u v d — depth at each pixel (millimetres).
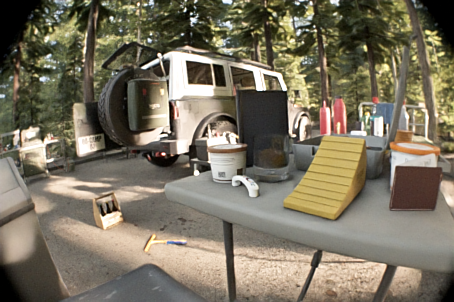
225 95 3329
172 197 497
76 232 1688
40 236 725
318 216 304
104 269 1226
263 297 1028
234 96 3434
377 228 243
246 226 365
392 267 287
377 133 1049
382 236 224
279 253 1422
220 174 491
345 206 309
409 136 646
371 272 1046
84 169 4634
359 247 240
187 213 2162
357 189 353
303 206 316
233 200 392
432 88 4483
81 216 2041
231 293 596
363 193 367
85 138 1813
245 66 3747
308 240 291
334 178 343
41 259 698
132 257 1403
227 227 546
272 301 991
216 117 3282
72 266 1190
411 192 261
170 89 2667
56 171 4634
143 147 3114
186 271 1279
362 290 926
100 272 1187
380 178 441
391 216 265
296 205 325
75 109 1688
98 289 335
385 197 334
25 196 670
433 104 4580
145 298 337
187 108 2784
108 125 1821
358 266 1135
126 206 2362
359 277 1035
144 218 2056
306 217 305
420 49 4390
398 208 275
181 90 2718
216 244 1586
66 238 1556
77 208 2264
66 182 3496
